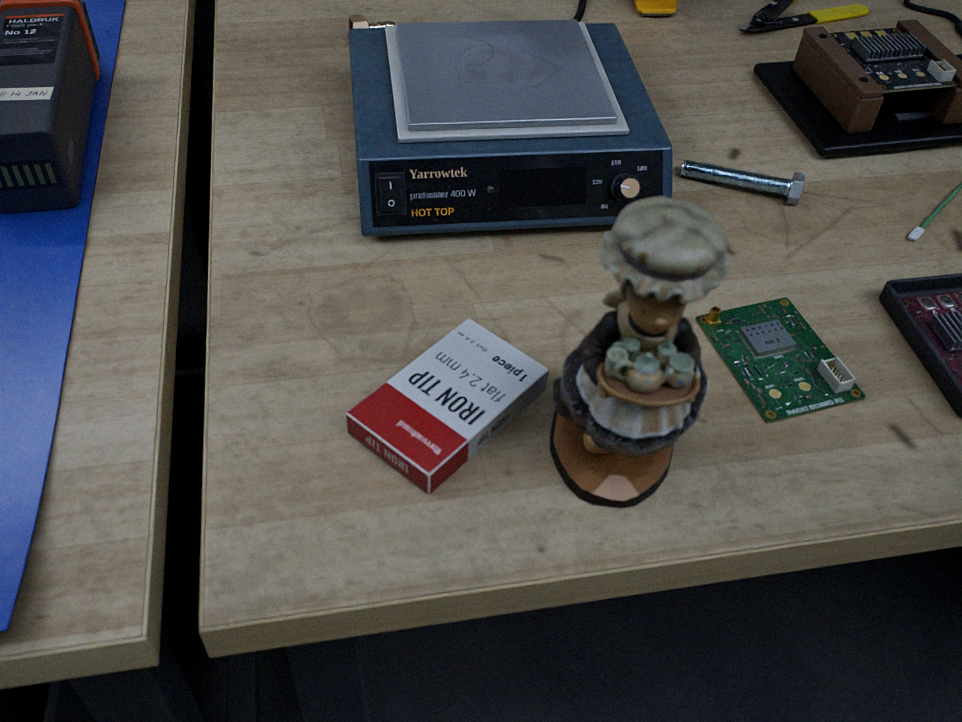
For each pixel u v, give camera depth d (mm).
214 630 383
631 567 410
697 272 338
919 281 533
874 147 632
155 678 494
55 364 475
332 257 544
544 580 404
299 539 413
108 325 498
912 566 1299
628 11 772
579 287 535
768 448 460
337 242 553
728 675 1177
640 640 1204
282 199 579
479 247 556
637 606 1238
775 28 754
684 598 1249
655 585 425
